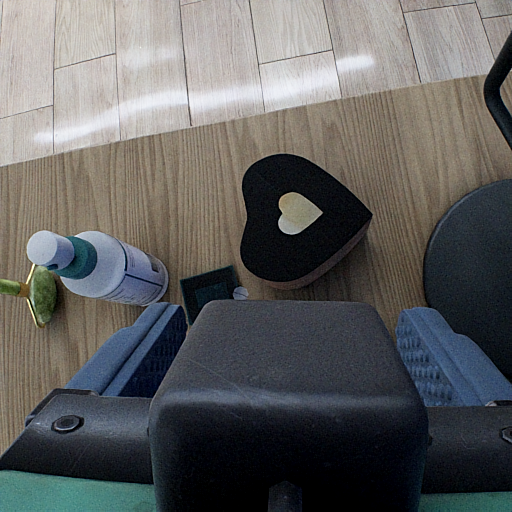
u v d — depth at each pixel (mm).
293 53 1226
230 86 1236
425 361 110
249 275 365
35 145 1299
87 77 1315
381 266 351
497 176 350
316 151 376
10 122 1329
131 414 69
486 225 329
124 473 56
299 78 1210
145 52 1298
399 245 352
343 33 1215
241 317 58
